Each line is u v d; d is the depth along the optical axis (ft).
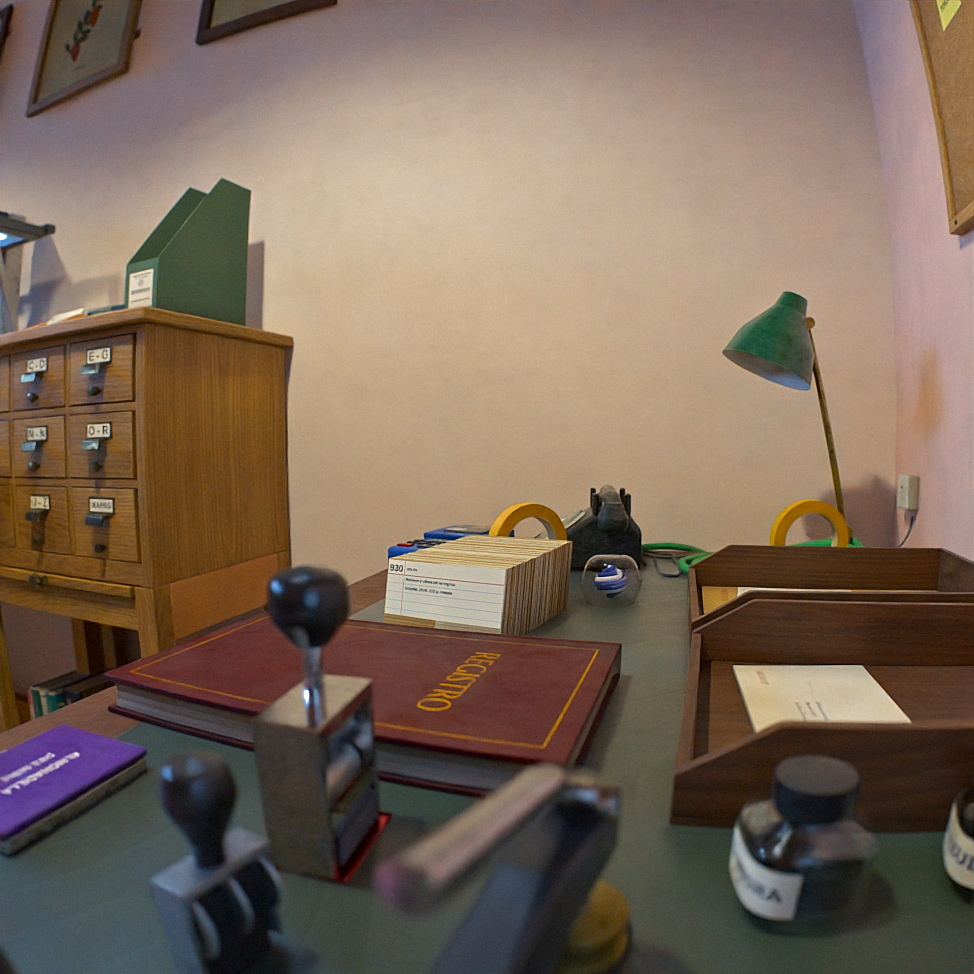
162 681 1.389
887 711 1.329
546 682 1.461
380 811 1.065
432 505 4.411
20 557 3.700
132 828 0.949
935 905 0.715
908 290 3.230
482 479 4.304
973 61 1.884
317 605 0.895
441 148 4.196
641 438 4.013
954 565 2.263
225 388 3.957
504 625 1.993
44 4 5.260
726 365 3.839
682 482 3.967
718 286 3.809
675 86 3.748
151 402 3.344
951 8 1.932
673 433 3.958
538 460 4.196
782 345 2.862
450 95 4.146
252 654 1.615
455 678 1.488
